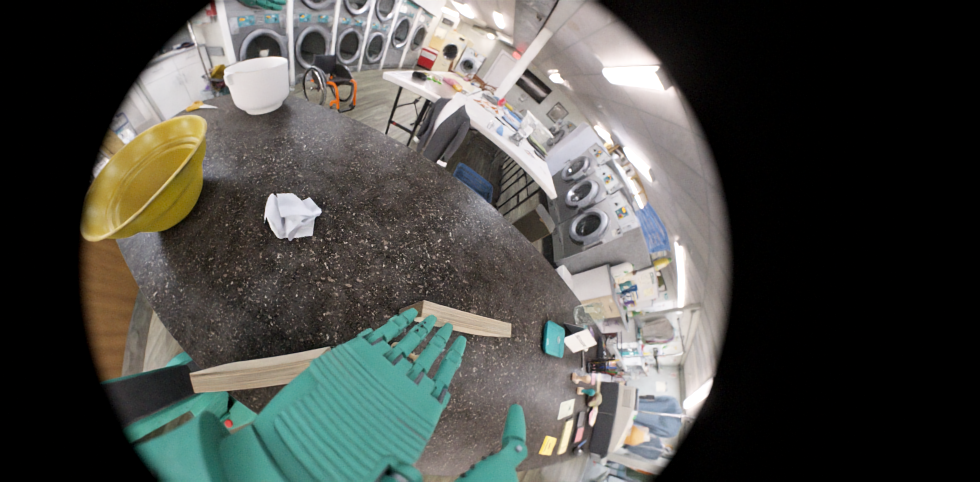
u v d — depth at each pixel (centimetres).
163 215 13.3
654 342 139.7
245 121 31.0
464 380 30.4
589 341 40.9
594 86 115.4
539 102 368.5
